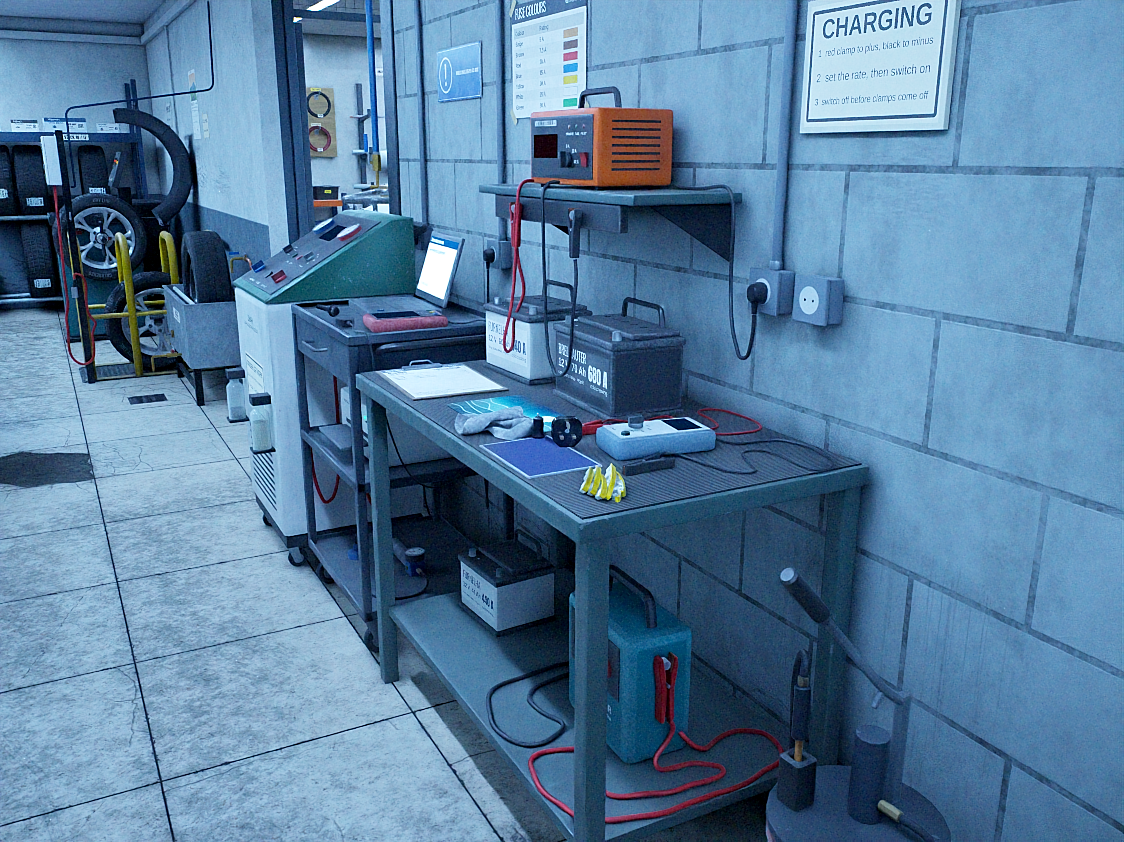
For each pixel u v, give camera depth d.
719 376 2.075
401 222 3.167
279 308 3.048
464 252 3.229
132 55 8.786
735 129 1.928
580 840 1.617
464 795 2.147
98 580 3.227
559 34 2.486
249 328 3.312
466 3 2.971
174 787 2.175
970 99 1.445
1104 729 1.381
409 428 2.734
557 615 2.495
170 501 3.958
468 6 2.961
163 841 2.005
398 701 2.515
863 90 1.609
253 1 4.878
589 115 1.971
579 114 2.010
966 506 1.544
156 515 3.805
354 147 9.910
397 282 3.209
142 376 6.150
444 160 3.283
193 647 2.790
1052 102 1.332
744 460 1.713
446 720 2.431
